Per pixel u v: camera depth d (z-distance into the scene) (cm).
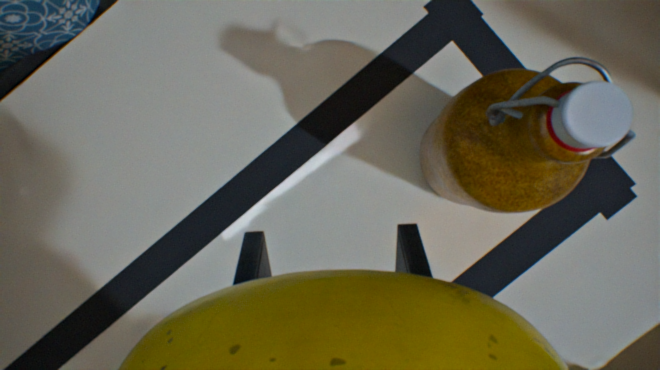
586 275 35.1
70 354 37.7
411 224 9.1
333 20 37.0
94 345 37.6
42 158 38.3
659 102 35.0
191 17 37.8
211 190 37.3
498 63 35.9
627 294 34.8
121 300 37.5
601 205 35.1
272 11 37.3
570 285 35.1
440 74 36.3
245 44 37.4
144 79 37.9
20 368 37.9
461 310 5.7
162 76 37.8
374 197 36.3
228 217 37.1
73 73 38.4
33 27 35.1
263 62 37.3
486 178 23.8
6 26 33.9
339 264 36.4
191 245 37.2
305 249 36.6
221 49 37.5
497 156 23.1
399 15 36.6
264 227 36.9
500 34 36.0
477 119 23.8
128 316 37.4
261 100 37.2
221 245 37.1
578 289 35.1
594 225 35.1
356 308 5.4
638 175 35.0
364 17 36.8
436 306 5.6
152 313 37.3
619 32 35.4
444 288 6.1
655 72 35.1
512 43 35.9
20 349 38.0
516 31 35.9
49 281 38.0
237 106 37.3
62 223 38.0
